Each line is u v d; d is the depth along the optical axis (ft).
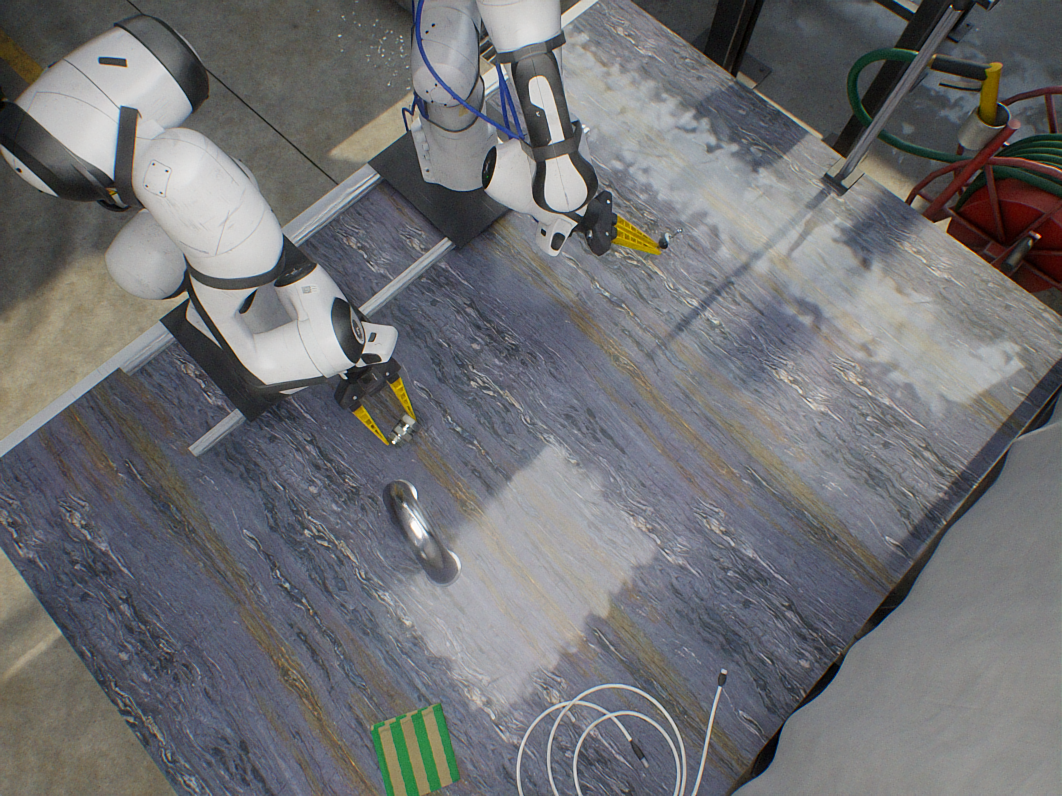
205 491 4.186
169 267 3.275
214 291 2.710
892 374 4.432
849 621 3.935
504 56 3.007
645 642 3.899
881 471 4.223
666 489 4.187
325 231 4.787
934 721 2.725
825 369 4.444
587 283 4.651
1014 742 2.261
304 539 4.090
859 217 4.820
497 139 4.733
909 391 4.394
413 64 3.669
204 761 3.704
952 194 5.579
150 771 6.317
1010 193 5.583
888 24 9.244
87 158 2.263
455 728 3.754
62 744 6.392
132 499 4.170
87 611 3.957
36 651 6.658
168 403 4.372
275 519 4.129
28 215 8.273
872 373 4.435
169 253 3.255
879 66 9.010
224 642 3.901
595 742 3.731
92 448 4.275
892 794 2.535
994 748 2.303
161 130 2.347
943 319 4.560
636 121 5.094
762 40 9.158
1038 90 5.681
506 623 3.933
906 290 4.631
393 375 3.975
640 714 3.762
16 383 7.566
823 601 3.971
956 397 4.380
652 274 4.673
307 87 8.907
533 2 2.877
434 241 4.760
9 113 2.193
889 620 3.863
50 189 2.305
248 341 3.078
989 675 2.644
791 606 3.962
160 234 3.231
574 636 3.909
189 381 4.421
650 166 4.963
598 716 3.773
